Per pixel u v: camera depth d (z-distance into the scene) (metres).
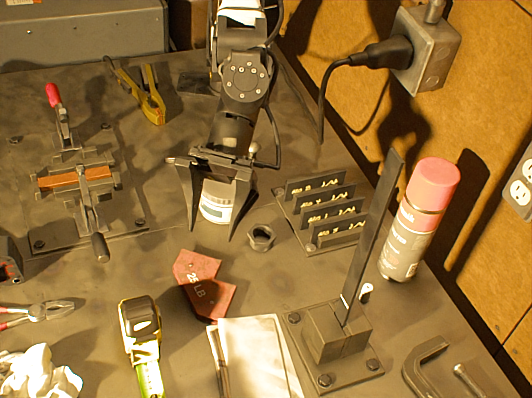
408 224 0.992
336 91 1.389
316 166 1.269
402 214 0.995
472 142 1.008
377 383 0.967
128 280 1.047
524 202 0.860
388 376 0.977
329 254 1.122
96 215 1.070
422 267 1.123
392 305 1.063
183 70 1.434
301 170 1.257
